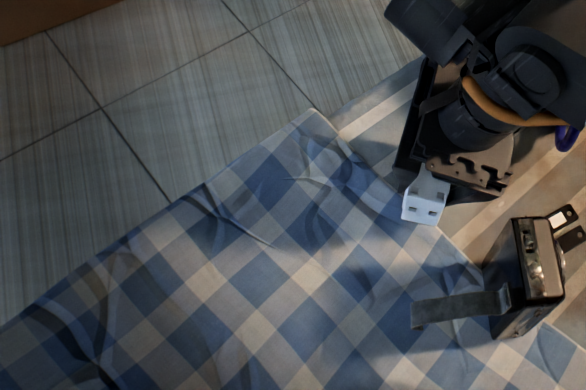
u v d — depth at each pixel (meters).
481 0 0.361
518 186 0.608
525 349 0.524
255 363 0.477
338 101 1.618
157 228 0.514
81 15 1.593
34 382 0.441
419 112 0.460
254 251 0.522
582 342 0.538
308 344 0.492
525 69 0.316
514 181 0.611
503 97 0.343
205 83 1.566
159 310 0.483
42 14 1.514
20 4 1.453
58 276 1.260
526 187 0.610
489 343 0.521
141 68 1.552
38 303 0.467
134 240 0.505
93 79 1.510
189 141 1.474
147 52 1.580
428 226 0.566
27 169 1.362
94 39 1.570
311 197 0.558
